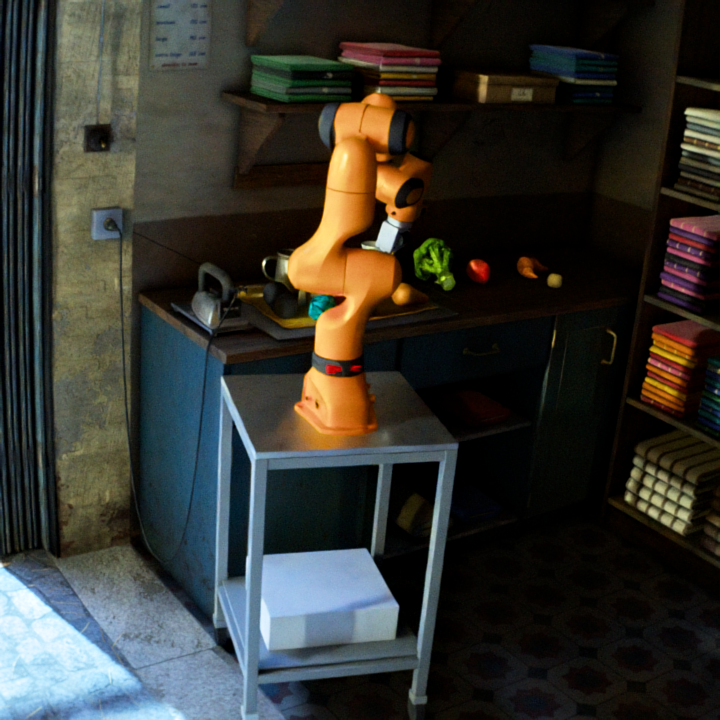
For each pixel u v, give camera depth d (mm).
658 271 3599
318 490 3144
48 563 3341
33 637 2966
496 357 3382
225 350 2828
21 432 3245
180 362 3059
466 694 2928
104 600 3184
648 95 3871
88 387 3231
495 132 3801
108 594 3216
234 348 2848
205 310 2948
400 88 3206
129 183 3088
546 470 3699
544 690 2968
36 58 2877
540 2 3719
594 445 3810
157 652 2975
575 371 3612
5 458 3228
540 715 2861
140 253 3183
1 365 3168
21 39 2831
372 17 3358
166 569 3364
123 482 3414
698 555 3537
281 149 3338
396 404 2700
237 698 2824
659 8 3760
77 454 3286
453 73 3489
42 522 3359
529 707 2891
